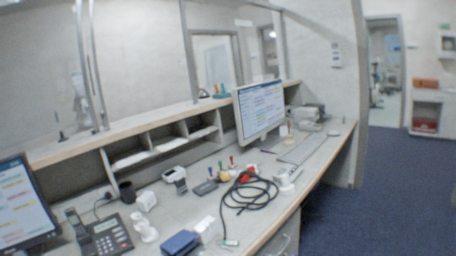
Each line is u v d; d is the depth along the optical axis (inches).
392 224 44.88
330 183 74.21
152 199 31.15
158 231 25.19
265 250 25.15
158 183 39.24
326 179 75.18
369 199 59.42
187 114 38.35
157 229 25.61
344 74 60.58
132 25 92.13
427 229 36.59
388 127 118.24
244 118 45.37
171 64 113.28
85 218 27.17
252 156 46.98
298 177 35.11
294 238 32.59
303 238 51.09
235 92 42.88
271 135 57.52
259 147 51.04
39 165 19.19
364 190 65.03
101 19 79.02
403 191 56.68
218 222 26.57
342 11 53.86
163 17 104.80
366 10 106.01
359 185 65.41
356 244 43.22
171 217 28.33
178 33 113.83
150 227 24.74
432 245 30.79
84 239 19.84
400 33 94.54
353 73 58.23
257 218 26.43
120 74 91.67
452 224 32.53
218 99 46.54
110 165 30.67
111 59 86.94
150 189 37.03
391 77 242.51
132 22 91.79
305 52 68.31
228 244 21.95
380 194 59.90
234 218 27.08
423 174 60.87
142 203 28.92
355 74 57.83
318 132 55.42
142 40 97.92
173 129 44.06
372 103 188.13
